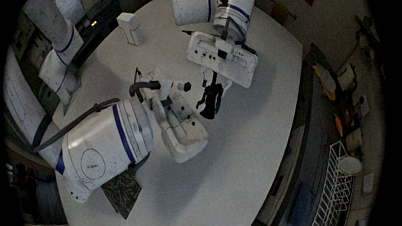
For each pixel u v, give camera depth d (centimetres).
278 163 35.3
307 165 29.6
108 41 64.3
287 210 25.3
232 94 45.7
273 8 95.0
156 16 69.4
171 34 60.2
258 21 67.2
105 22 101.0
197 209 31.9
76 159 10.2
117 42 62.2
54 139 10.1
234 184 34.2
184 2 29.9
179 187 34.4
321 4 46.4
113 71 52.7
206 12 32.5
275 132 39.6
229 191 33.5
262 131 40.0
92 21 85.1
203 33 27.7
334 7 32.8
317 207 22.5
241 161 36.7
